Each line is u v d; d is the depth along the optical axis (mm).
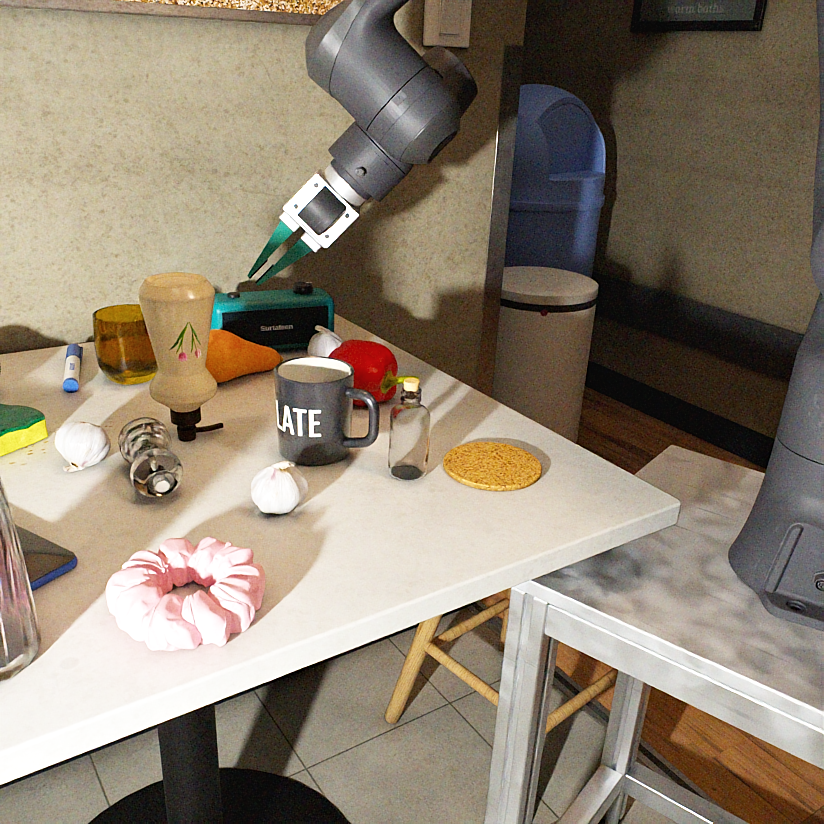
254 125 1165
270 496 715
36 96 1004
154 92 1076
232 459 831
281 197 1227
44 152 1031
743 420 2546
